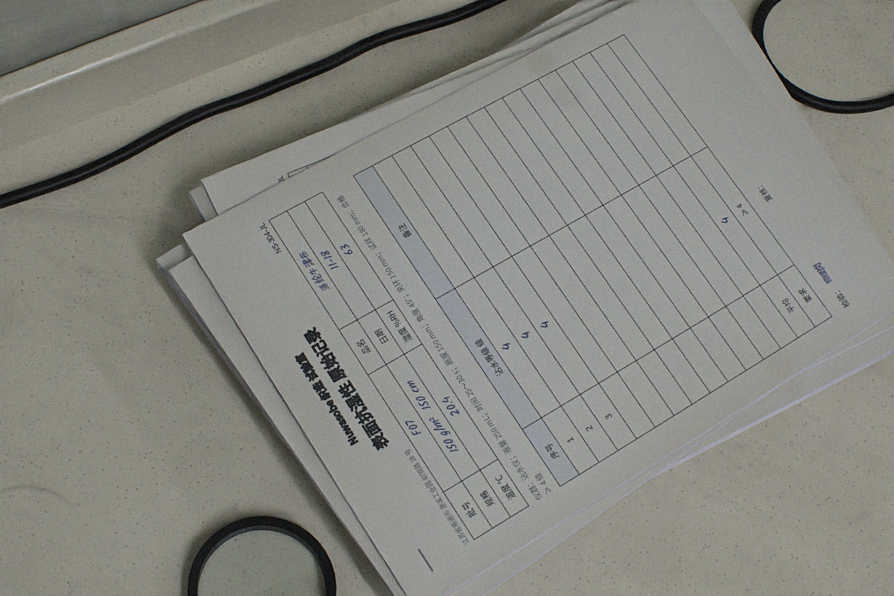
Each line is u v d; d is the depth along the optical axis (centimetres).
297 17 82.4
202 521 74.5
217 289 73.8
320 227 75.5
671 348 75.3
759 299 76.8
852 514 78.4
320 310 74.0
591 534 76.5
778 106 81.2
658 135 79.5
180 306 78.2
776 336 76.2
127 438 75.5
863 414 80.4
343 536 75.0
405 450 72.0
